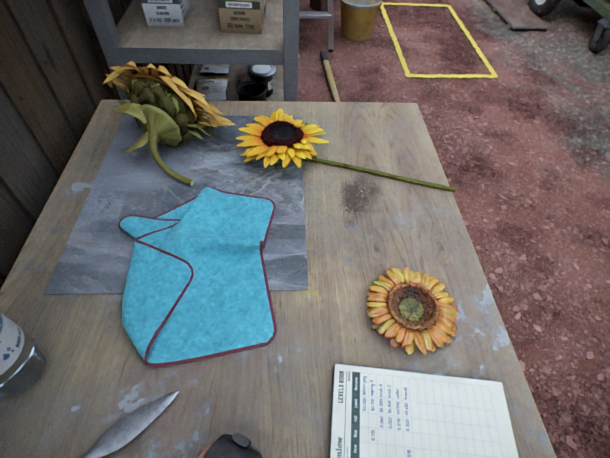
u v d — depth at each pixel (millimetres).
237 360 441
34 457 373
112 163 641
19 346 378
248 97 1244
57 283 493
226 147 679
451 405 407
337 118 751
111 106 747
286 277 513
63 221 561
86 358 436
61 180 614
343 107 776
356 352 453
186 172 635
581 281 1577
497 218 1783
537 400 1271
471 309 495
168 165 644
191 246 507
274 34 830
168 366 434
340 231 569
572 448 1182
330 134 718
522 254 1657
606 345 1404
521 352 1373
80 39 742
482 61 2753
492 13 3324
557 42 3008
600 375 1327
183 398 413
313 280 513
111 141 680
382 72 2599
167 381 423
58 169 663
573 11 3430
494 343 466
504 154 2088
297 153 615
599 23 2814
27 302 477
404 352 455
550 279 1579
